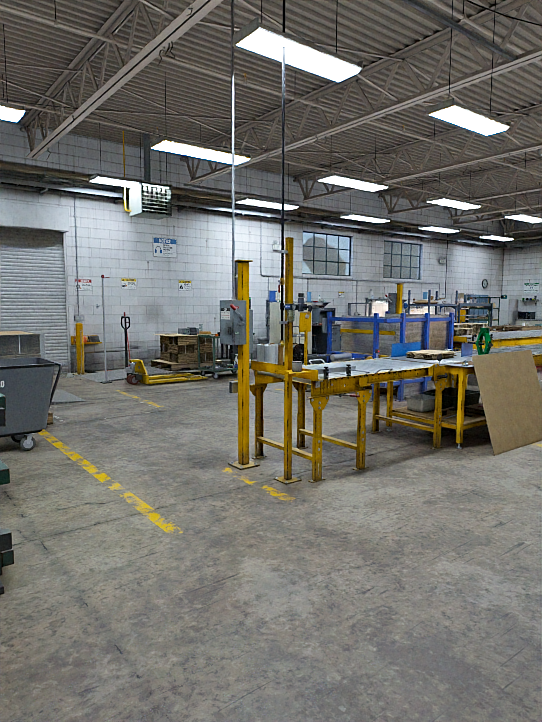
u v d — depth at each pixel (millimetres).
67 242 10809
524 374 5782
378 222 15149
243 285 4573
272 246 13999
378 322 7783
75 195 10823
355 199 15715
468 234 18808
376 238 16422
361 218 14450
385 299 16455
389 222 16198
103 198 11175
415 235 16969
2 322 10156
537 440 5656
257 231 13662
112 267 11426
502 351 6885
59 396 8152
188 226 12446
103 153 11091
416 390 8301
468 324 10098
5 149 9973
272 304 12976
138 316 11888
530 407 5712
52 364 5182
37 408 5184
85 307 11150
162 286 12179
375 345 7853
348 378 4534
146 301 11972
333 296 15521
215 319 13127
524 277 20383
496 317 20545
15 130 10048
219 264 13055
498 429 5262
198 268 12708
